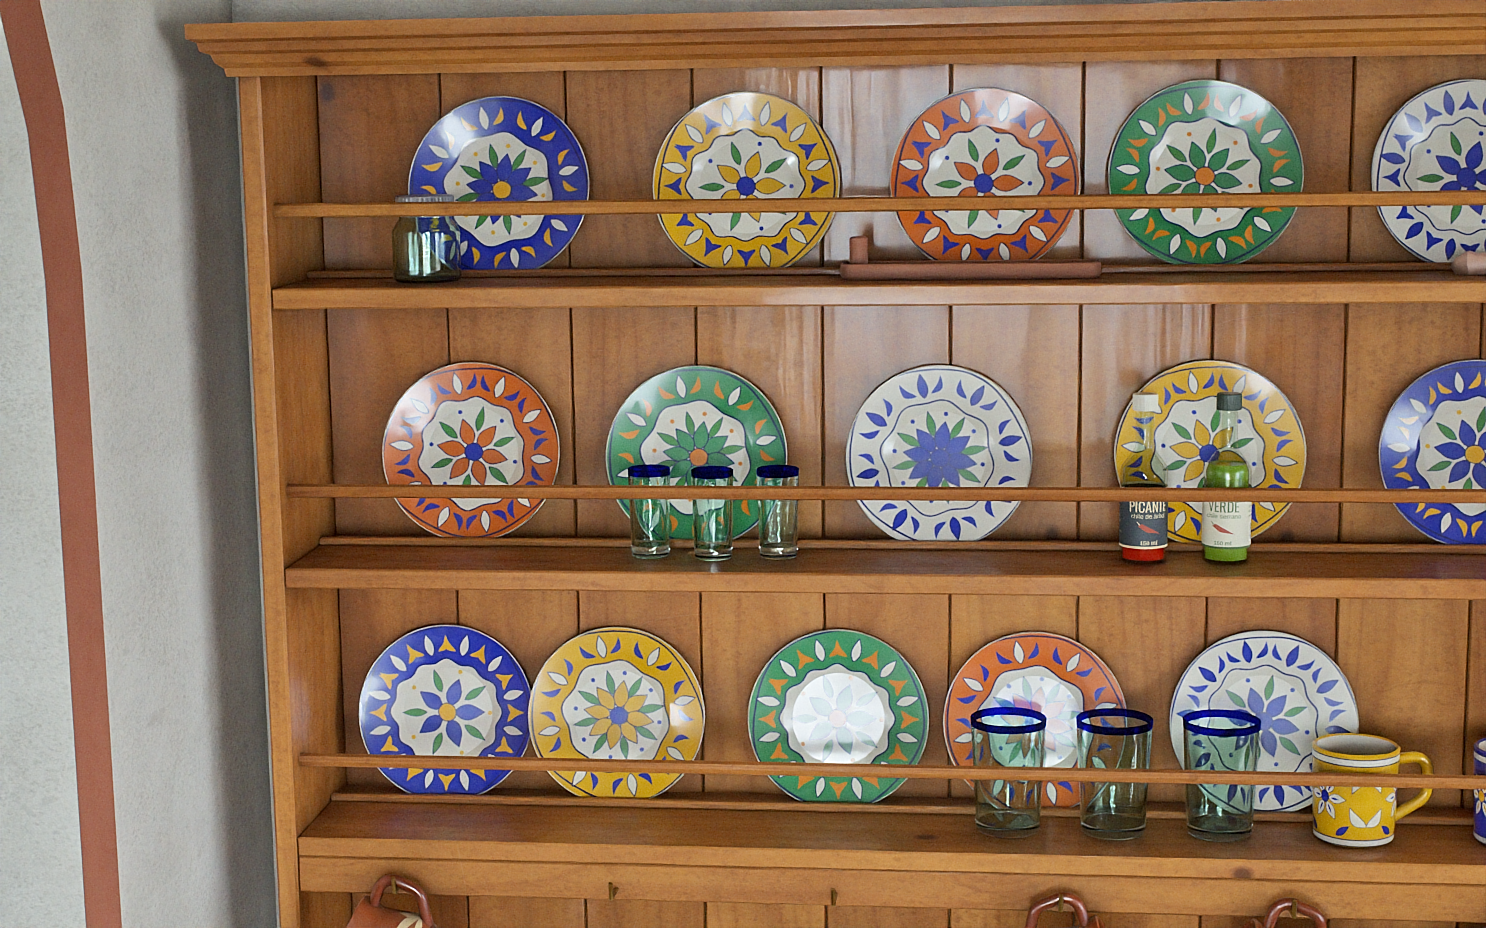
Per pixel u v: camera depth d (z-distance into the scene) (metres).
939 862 2.247
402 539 2.387
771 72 2.320
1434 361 2.288
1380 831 2.232
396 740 2.459
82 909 2.011
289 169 2.292
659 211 2.194
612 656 2.435
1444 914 2.194
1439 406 2.285
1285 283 2.115
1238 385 2.306
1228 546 2.215
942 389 2.345
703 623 2.426
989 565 2.239
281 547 2.274
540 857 2.297
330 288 2.227
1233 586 2.166
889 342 2.352
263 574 2.280
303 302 2.231
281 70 2.182
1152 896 2.226
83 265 2.002
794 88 2.320
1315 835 2.266
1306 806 2.332
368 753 2.451
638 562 2.282
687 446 2.382
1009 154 2.297
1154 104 2.268
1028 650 2.379
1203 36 2.064
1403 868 2.192
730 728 2.441
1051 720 2.382
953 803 2.402
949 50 2.097
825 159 2.311
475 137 2.359
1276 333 2.303
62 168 1.954
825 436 2.376
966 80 2.298
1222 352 2.312
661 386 2.378
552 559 2.304
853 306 2.350
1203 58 2.077
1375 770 2.217
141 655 2.145
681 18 2.100
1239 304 2.302
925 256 2.333
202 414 2.311
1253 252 2.250
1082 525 2.359
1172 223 2.269
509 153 2.359
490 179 2.360
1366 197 2.111
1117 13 2.052
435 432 2.415
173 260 2.226
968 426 2.347
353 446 2.440
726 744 2.445
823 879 2.264
